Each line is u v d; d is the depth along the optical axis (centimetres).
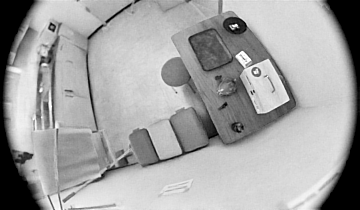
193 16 159.6
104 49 198.1
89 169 49.6
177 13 167.7
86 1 142.6
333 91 27.5
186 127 97.3
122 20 199.5
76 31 183.8
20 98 82.9
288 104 56.7
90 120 161.2
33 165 73.1
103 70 189.0
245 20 70.2
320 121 27.6
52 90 109.5
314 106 42.0
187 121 97.8
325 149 16.0
